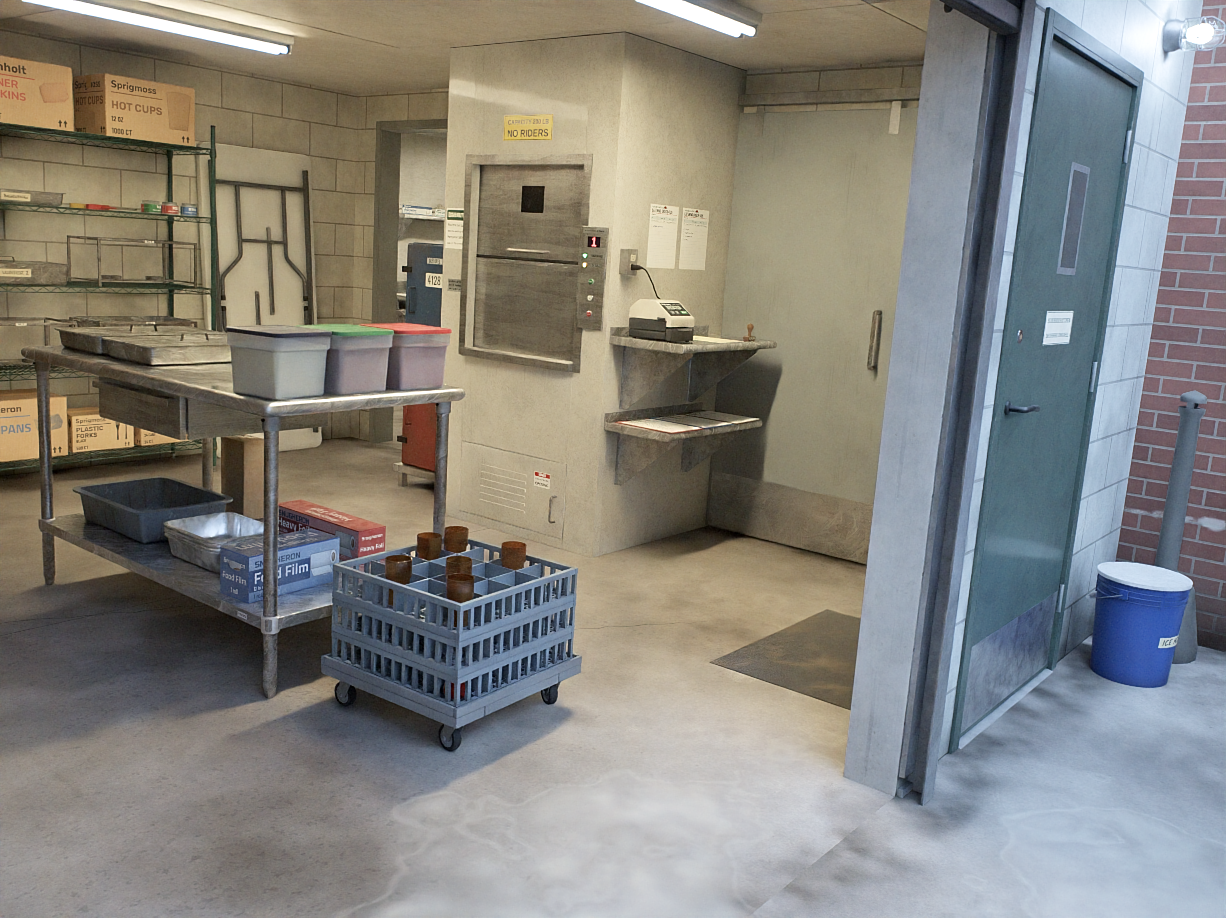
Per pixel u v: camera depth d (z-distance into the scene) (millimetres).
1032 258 2996
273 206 6563
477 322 5250
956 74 2551
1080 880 2507
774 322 5184
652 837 2571
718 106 5056
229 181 6291
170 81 6012
